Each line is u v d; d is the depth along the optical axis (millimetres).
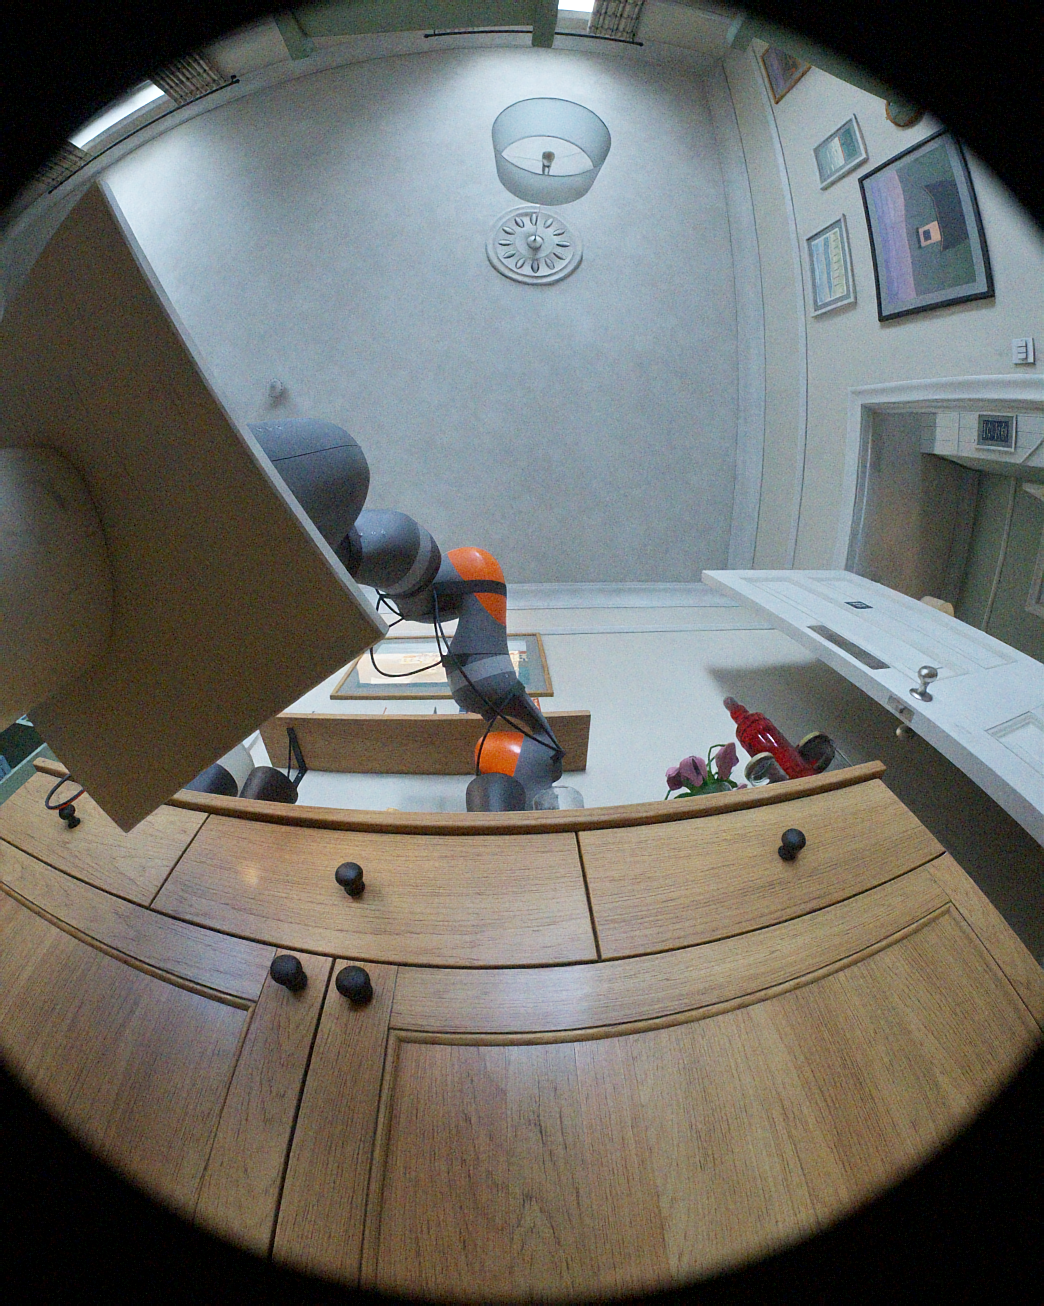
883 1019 184
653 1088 194
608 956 309
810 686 1559
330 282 1837
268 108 1125
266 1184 97
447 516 2455
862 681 749
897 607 1126
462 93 1265
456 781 1148
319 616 168
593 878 395
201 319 1816
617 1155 147
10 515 90
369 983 262
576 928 340
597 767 1192
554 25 156
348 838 443
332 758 1145
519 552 2555
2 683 91
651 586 2641
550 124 951
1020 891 447
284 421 361
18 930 195
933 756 1012
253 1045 202
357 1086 191
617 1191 120
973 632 869
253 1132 133
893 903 285
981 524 2217
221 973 257
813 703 1432
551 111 871
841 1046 179
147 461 136
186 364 121
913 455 2252
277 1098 165
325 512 401
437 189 1620
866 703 1388
